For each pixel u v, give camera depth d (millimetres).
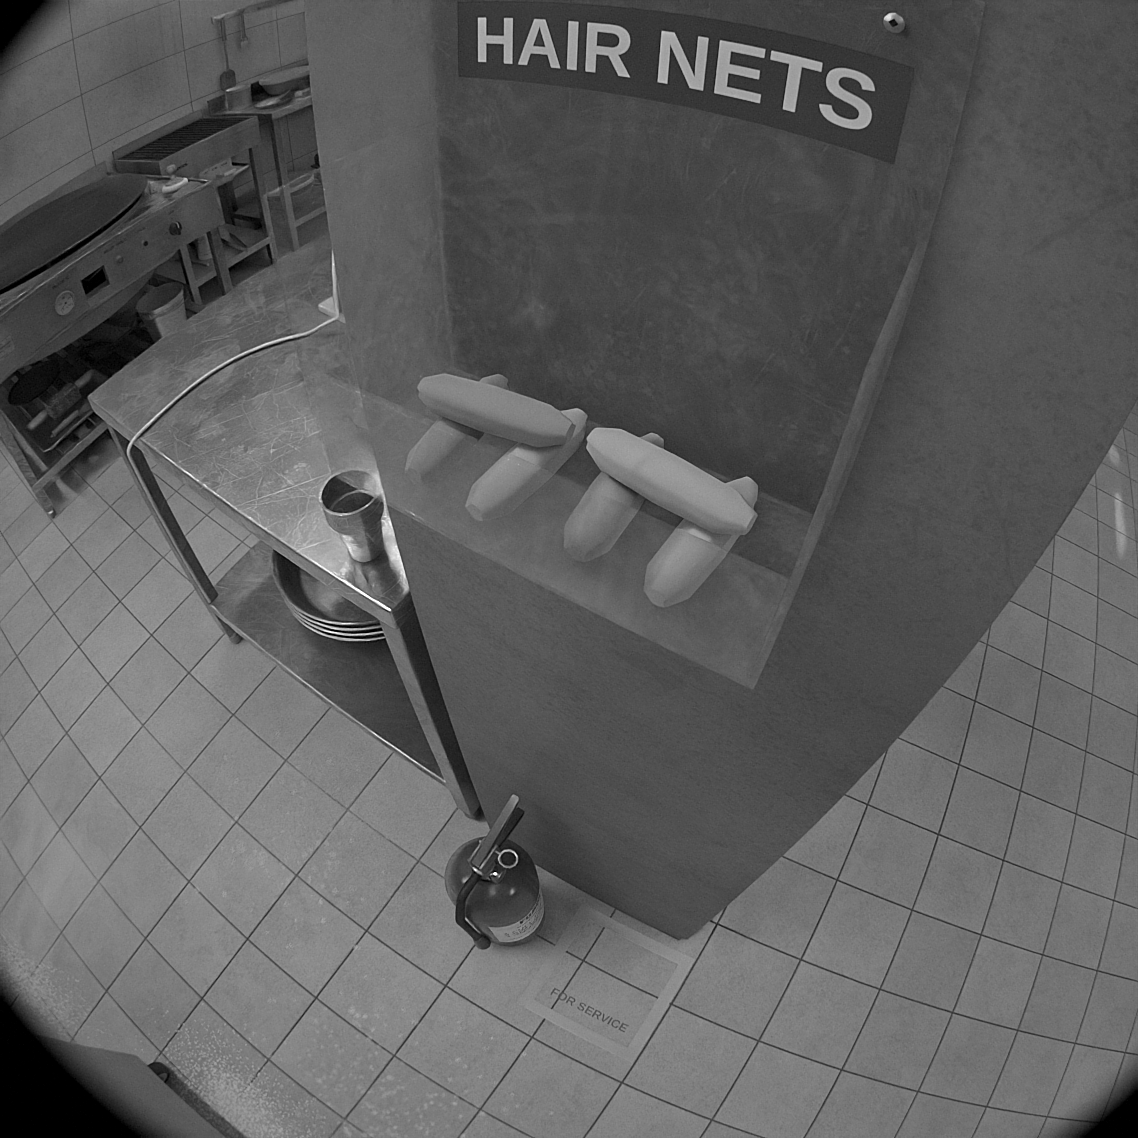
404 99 297
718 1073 1014
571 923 1231
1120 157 161
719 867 776
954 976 1123
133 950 1025
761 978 1156
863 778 1464
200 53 2315
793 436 325
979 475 281
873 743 452
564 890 1279
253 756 1407
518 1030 1068
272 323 1131
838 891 1282
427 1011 1076
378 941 1164
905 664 384
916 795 1431
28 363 1661
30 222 1800
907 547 330
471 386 328
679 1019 1097
